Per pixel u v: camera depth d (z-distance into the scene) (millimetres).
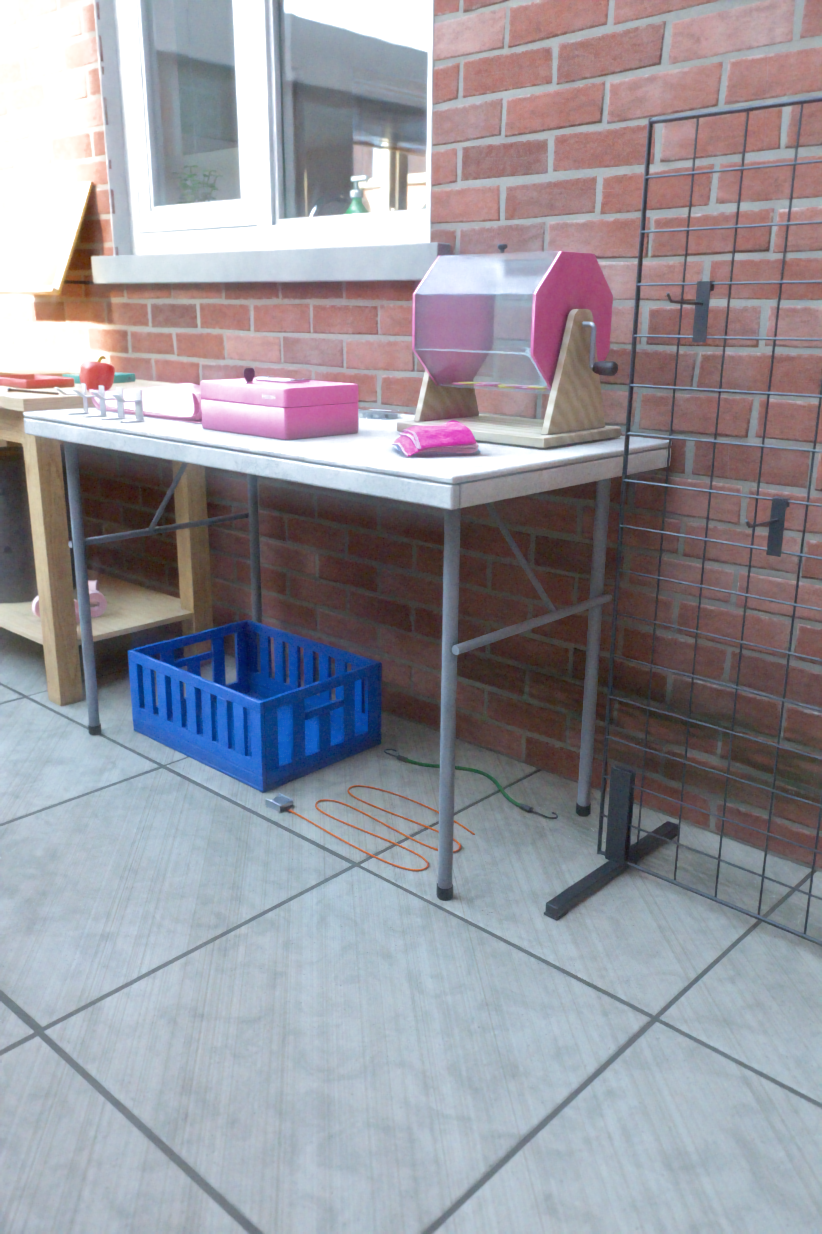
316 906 1731
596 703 2113
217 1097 1316
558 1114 1297
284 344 2536
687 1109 1307
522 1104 1310
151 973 1560
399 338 2279
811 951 1630
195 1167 1213
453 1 2009
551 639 2162
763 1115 1300
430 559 2350
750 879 1834
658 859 1895
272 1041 1415
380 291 2286
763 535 1798
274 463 1688
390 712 2549
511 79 1955
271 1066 1369
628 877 1833
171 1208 1160
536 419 1993
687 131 1746
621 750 2094
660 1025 1457
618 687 2069
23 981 1540
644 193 1548
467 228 2092
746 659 1868
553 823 2022
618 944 1640
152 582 3168
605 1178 1203
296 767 2188
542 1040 1423
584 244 1918
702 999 1512
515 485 1544
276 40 2447
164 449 1892
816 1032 1448
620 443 1813
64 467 2944
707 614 1901
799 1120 1294
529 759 2268
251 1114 1289
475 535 2242
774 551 1520
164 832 1974
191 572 2793
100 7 2777
